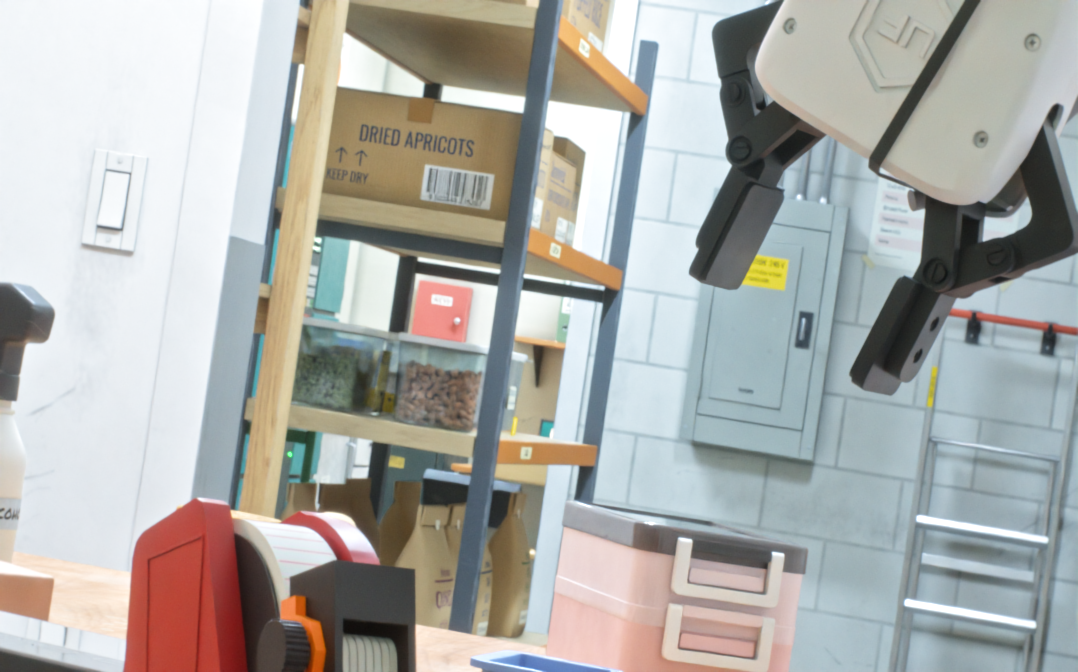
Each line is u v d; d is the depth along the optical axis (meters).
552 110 12.474
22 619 1.220
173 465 3.619
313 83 4.157
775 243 8.294
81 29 3.670
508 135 5.366
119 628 1.761
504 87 6.438
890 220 8.358
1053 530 8.145
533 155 5.292
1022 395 8.272
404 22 5.537
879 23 0.980
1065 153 8.276
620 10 8.518
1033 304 8.276
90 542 3.642
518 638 6.315
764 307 8.293
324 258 9.947
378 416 5.676
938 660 8.286
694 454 8.435
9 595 1.402
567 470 8.494
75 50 3.671
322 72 4.155
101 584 2.034
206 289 3.620
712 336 8.319
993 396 8.287
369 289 12.590
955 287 0.979
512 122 5.365
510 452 5.452
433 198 5.390
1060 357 8.257
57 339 3.660
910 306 0.985
